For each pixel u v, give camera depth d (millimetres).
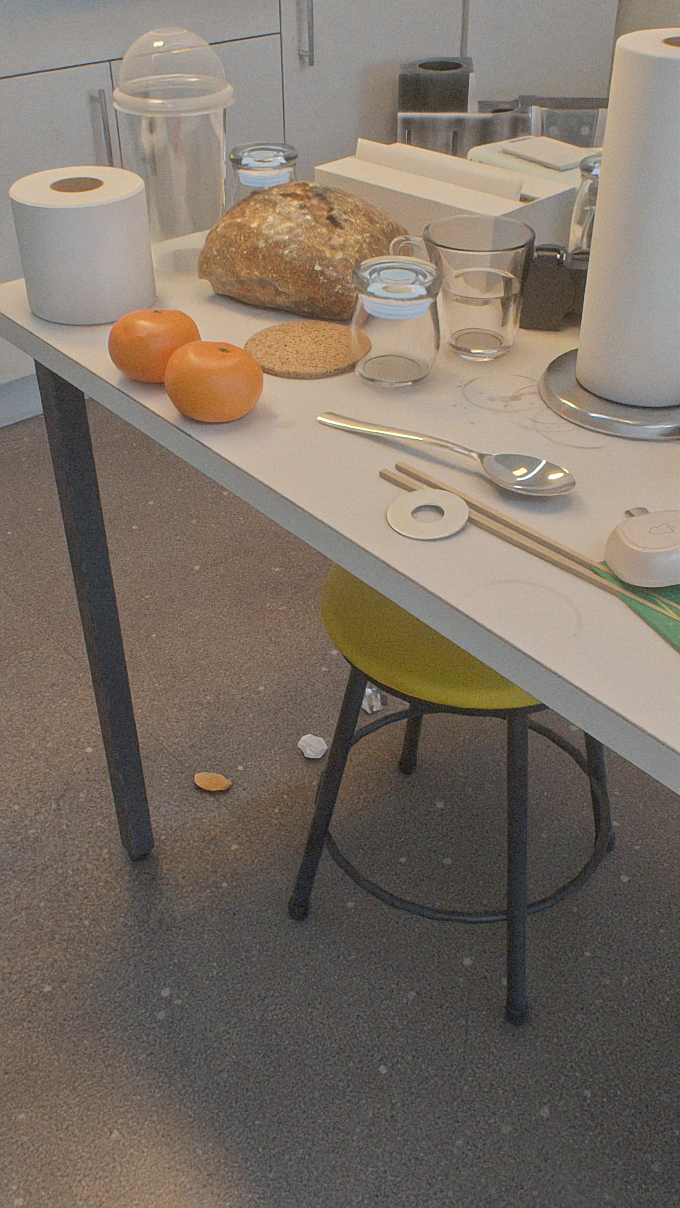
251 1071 1213
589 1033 1246
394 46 2518
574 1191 1109
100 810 1517
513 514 712
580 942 1342
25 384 2388
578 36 2868
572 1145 1146
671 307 755
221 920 1371
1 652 1788
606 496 729
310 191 959
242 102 2338
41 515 2112
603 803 1329
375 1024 1257
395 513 709
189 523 2086
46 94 2071
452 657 1060
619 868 1431
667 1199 1102
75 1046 1238
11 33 1982
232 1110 1178
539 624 622
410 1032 1249
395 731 1635
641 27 2938
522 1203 1100
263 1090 1195
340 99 2491
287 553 2005
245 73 2312
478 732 1632
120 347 840
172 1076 1209
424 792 1538
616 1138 1151
